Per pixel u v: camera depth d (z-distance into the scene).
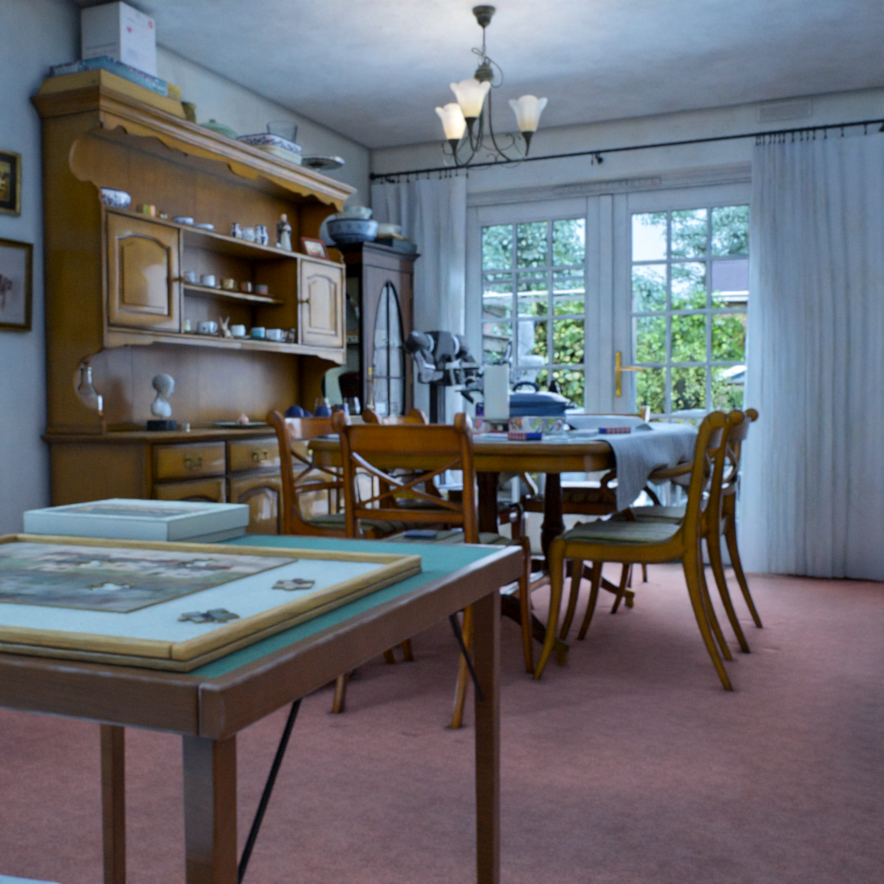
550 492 4.220
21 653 0.790
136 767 2.418
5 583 1.041
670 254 5.360
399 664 3.356
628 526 3.326
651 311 5.412
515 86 4.729
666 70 4.511
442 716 2.798
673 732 2.653
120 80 3.515
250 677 0.732
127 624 0.857
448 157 5.694
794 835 2.021
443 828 2.063
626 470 3.120
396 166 5.830
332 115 5.191
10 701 0.772
